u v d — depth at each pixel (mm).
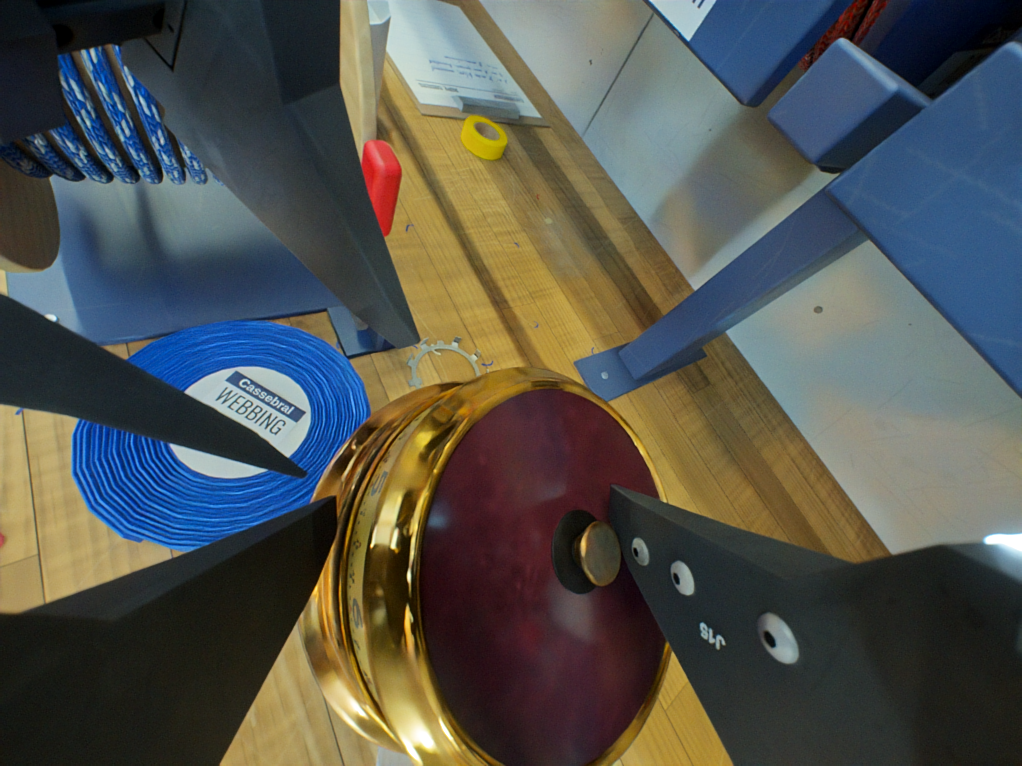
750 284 289
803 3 113
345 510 107
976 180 96
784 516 399
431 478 85
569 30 603
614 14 540
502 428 101
